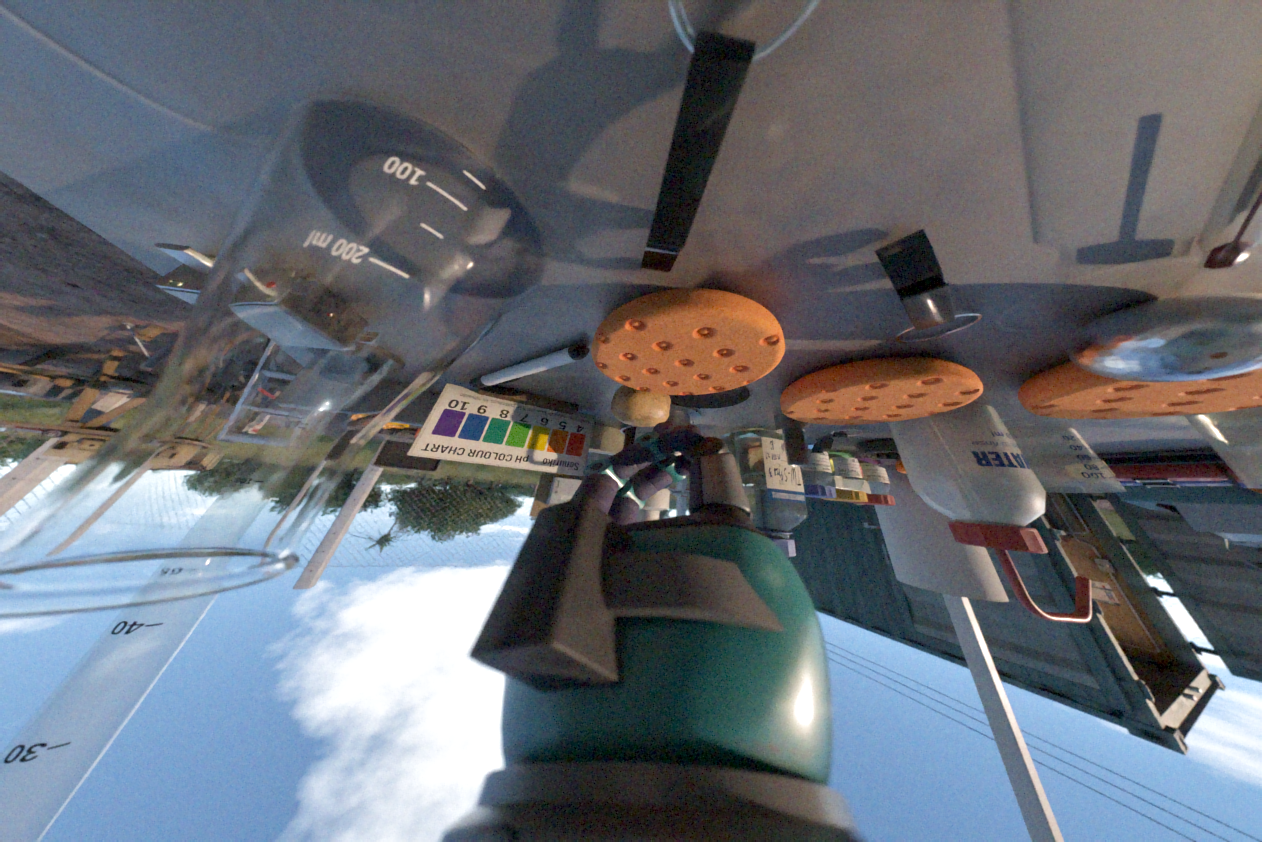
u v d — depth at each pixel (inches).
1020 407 8.41
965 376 5.69
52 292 53.24
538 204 3.72
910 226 3.56
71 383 77.24
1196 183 2.89
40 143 3.53
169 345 68.77
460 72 2.58
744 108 2.65
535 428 11.21
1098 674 76.95
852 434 12.28
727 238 3.95
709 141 2.59
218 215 4.33
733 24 2.19
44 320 65.66
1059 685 80.54
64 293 53.21
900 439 9.06
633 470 4.88
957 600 24.42
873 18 2.11
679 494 123.17
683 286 4.90
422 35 2.39
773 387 8.60
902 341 5.64
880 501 15.59
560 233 4.11
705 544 2.43
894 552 17.50
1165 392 5.37
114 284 48.84
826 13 2.11
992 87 2.38
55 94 3.02
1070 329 5.07
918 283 3.87
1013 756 19.93
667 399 8.76
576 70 2.50
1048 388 6.00
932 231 3.60
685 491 125.14
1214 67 2.19
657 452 5.04
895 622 115.71
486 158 3.25
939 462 7.89
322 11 2.31
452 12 2.26
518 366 8.19
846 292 4.70
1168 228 3.32
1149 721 71.15
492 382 9.22
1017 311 4.77
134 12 2.41
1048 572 88.55
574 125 2.88
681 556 2.17
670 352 5.57
